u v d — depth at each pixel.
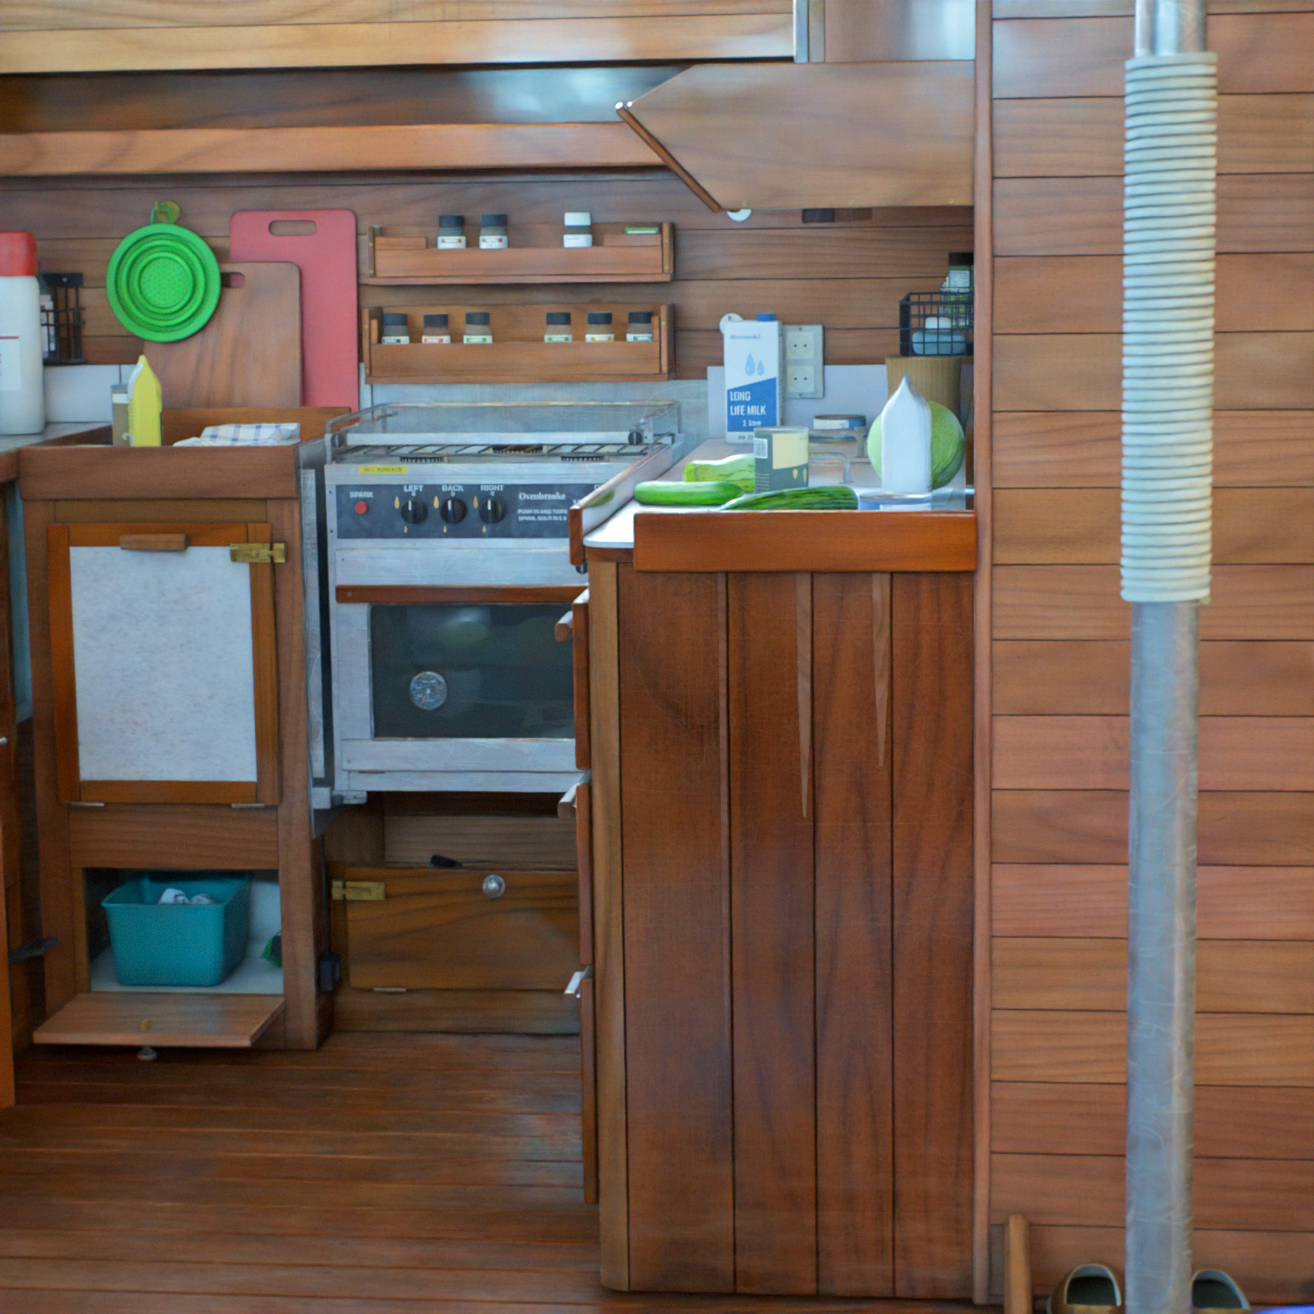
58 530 4.592
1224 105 3.322
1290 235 3.335
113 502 4.597
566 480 4.537
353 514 4.587
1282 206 3.332
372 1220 3.893
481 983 4.743
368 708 4.599
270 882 5.046
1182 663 1.694
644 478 4.125
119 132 4.916
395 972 4.757
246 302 5.059
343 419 4.661
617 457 4.831
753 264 4.991
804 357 4.978
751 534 3.433
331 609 4.614
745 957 3.535
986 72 3.341
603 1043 3.580
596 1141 3.630
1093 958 3.485
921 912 3.502
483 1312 3.560
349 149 4.874
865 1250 3.572
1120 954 3.480
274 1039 4.698
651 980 3.552
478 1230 3.849
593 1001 3.604
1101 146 3.344
